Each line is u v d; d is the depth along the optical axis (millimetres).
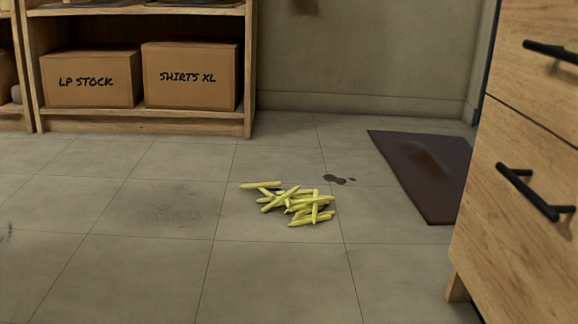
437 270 896
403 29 1807
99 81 1478
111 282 806
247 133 1562
